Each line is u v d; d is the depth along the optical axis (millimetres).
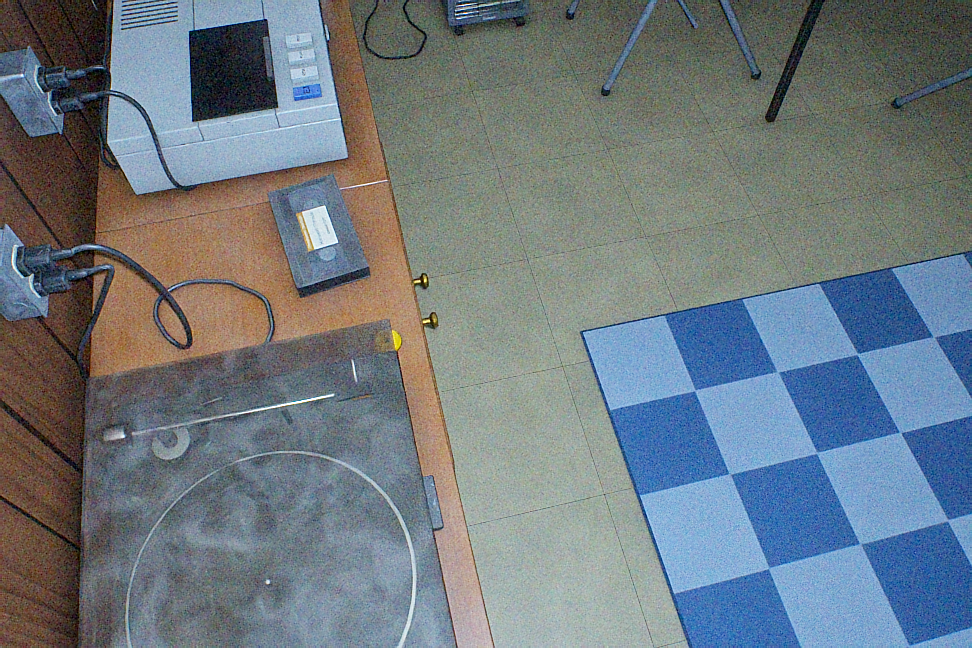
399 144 2109
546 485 1600
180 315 967
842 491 1587
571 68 2273
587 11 2415
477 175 2050
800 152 2099
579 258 1907
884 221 1973
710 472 1609
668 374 1731
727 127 2148
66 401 996
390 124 2150
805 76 2261
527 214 1980
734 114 2175
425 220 1969
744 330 1792
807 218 1977
